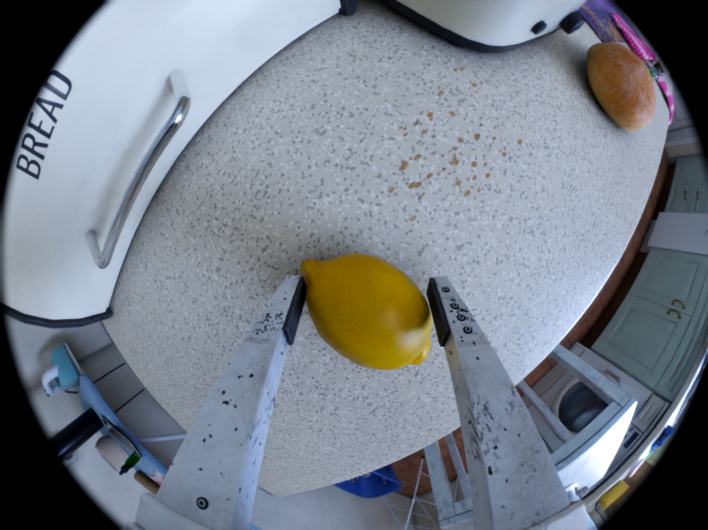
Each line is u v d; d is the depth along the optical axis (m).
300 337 0.136
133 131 0.074
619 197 0.112
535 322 0.130
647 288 0.707
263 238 0.129
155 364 0.150
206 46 0.069
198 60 0.073
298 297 0.096
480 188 0.119
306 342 0.137
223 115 0.119
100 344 0.544
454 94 0.112
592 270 0.122
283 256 0.130
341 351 0.092
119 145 0.072
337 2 0.089
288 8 0.077
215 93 0.101
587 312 1.035
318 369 0.139
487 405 0.052
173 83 0.066
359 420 0.145
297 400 0.144
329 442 0.150
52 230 0.055
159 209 0.129
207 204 0.127
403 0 0.084
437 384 0.138
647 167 0.102
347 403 0.143
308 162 0.122
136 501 0.234
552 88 0.105
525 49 0.101
